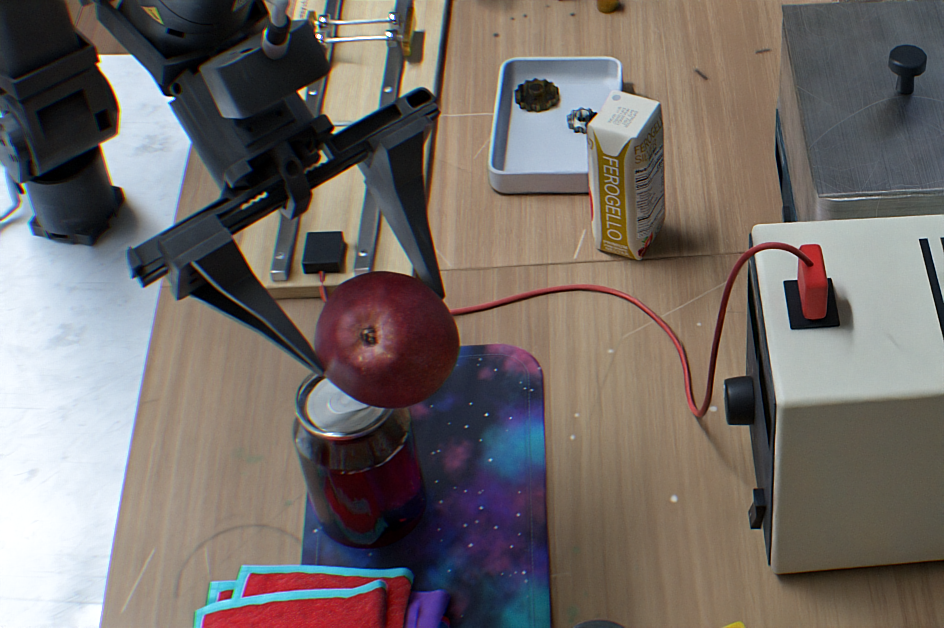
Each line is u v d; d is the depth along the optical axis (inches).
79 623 36.12
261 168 30.28
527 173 44.30
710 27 50.93
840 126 39.88
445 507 37.24
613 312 42.10
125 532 35.89
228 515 36.54
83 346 42.09
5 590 36.48
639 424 39.58
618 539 37.15
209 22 28.66
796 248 33.24
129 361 41.89
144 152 47.68
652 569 36.65
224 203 30.10
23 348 41.83
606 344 41.31
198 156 45.00
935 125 40.19
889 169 38.91
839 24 42.80
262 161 30.18
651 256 43.65
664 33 50.53
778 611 36.15
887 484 34.86
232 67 26.87
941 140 39.81
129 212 45.83
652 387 40.44
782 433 33.20
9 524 37.82
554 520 37.36
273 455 37.89
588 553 36.80
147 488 36.82
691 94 48.54
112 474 39.24
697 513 37.86
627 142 40.65
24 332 42.23
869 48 42.17
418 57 48.07
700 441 39.37
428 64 47.87
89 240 44.60
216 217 29.08
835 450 33.81
